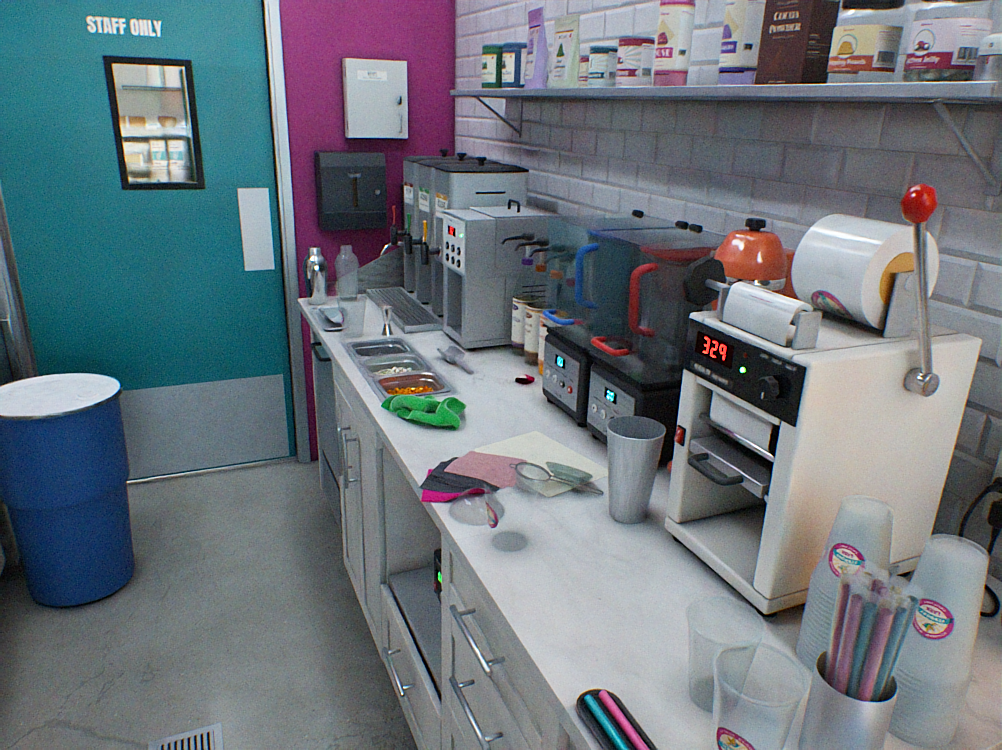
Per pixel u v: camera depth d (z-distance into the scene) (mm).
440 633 1793
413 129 3190
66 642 2301
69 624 2379
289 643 2328
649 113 1935
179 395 3198
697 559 1229
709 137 1730
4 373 2727
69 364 2985
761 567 1068
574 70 2022
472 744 1377
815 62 1269
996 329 1163
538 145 2538
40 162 2723
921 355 989
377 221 3146
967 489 1238
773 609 1075
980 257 1174
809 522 1042
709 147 1734
